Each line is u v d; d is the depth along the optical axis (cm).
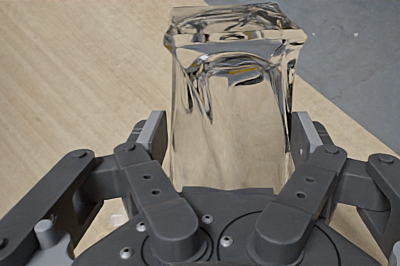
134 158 13.2
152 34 32.1
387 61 124.9
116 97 30.3
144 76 30.8
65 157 13.3
